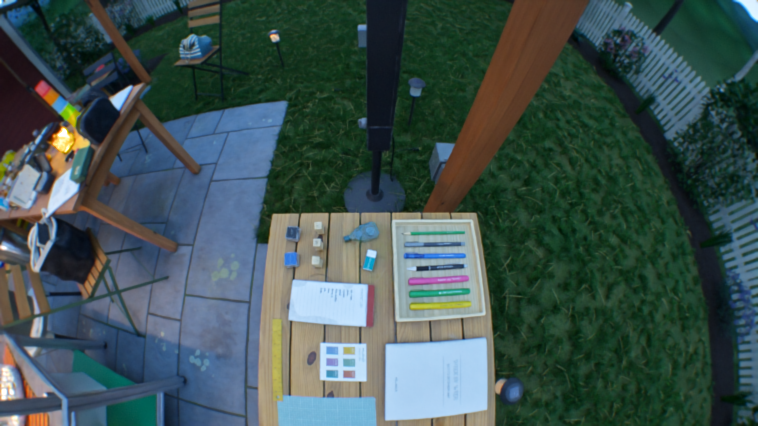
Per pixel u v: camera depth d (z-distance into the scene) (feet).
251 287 3.782
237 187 4.540
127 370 2.964
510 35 1.075
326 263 1.645
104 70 3.323
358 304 1.499
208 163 4.821
